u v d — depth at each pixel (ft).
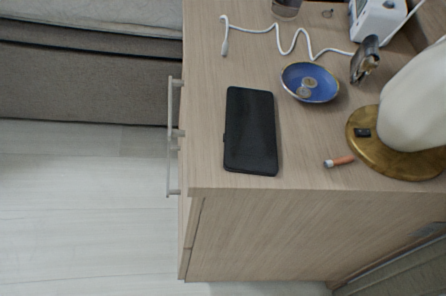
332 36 2.047
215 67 1.748
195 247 1.940
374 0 1.897
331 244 2.021
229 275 2.510
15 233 2.928
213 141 1.454
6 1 2.418
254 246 1.989
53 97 3.161
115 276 2.815
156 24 2.598
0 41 2.716
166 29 2.689
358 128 1.536
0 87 3.043
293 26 2.061
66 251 2.886
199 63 1.749
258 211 1.566
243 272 2.462
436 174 1.461
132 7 2.481
